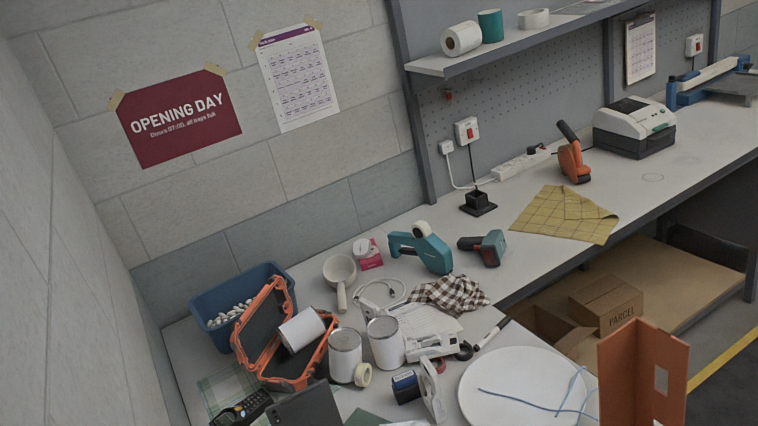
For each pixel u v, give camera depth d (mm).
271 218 1758
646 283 2453
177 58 1468
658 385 2187
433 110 1929
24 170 759
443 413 1143
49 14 1296
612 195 1817
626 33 2283
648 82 2483
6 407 347
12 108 902
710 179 1811
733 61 2405
